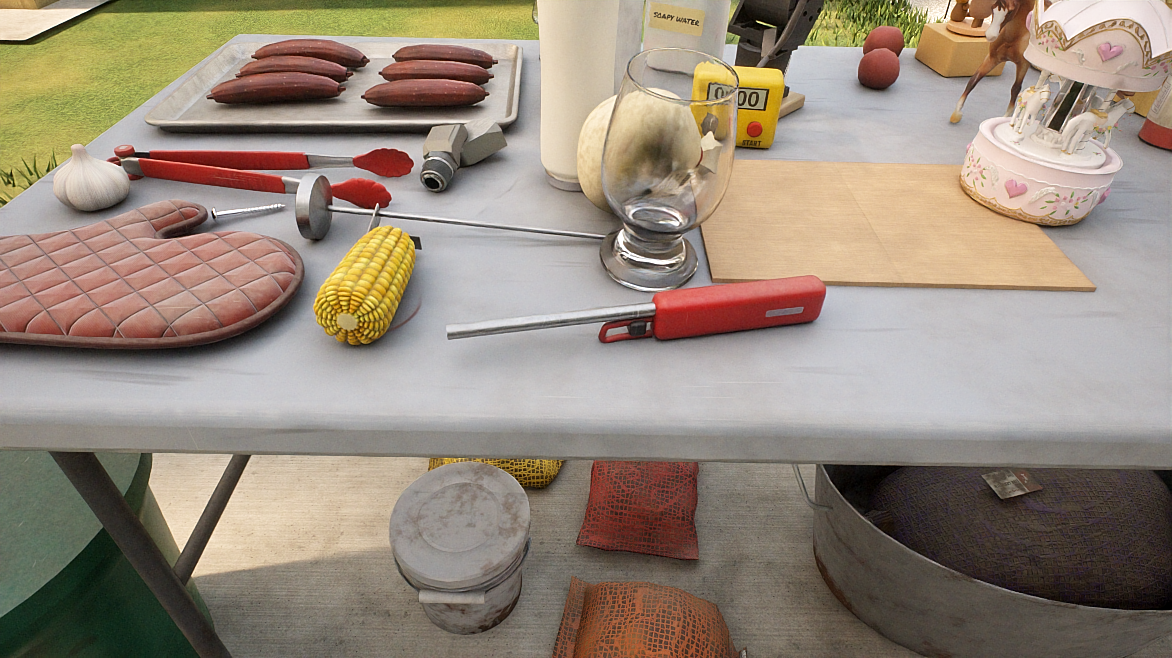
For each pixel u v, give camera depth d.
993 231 0.584
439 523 0.985
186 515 1.210
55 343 0.433
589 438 0.421
